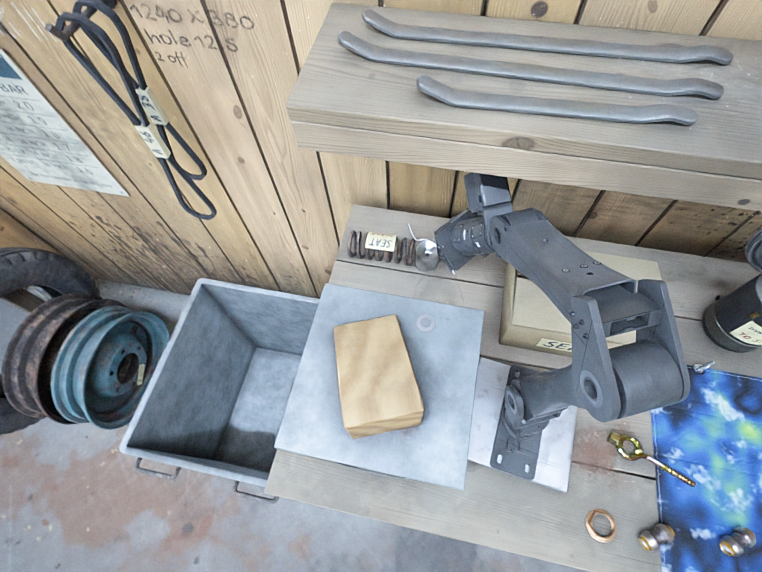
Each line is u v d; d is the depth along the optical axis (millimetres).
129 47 722
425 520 704
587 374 413
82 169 1154
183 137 964
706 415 765
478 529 696
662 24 566
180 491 1523
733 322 766
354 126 535
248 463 1522
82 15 644
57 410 1420
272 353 1710
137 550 1442
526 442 735
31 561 1437
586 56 552
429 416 614
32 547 1456
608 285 411
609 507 704
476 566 1392
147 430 1142
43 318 1356
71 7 728
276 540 1443
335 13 613
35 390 1280
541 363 820
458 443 595
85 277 1573
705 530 684
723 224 856
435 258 882
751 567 659
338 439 603
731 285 885
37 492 1535
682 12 549
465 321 680
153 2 689
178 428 1280
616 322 407
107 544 1453
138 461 1096
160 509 1498
